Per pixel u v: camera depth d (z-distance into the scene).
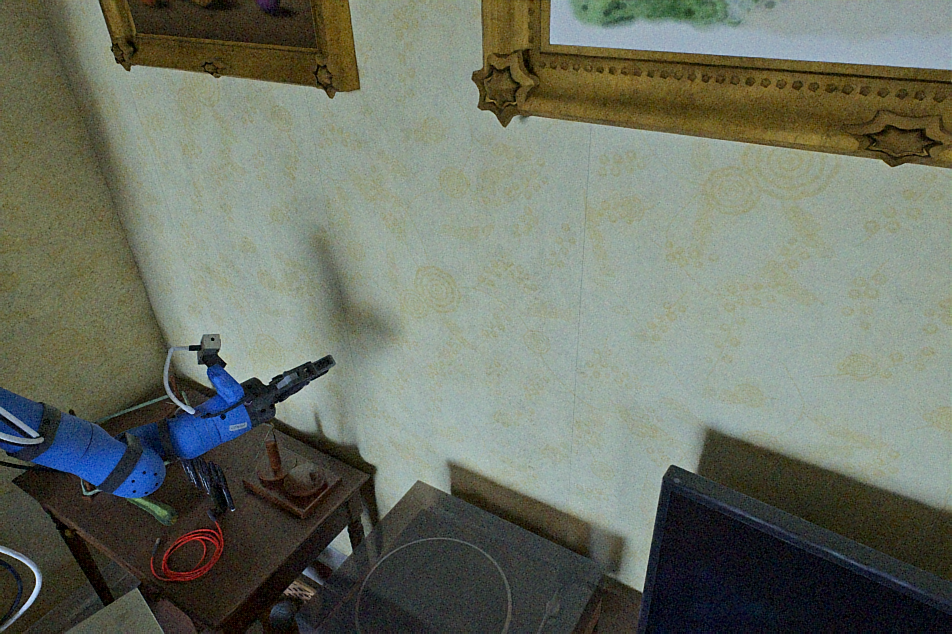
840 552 0.745
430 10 0.903
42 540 1.725
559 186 0.927
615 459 1.128
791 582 0.802
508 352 1.144
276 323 1.510
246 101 1.198
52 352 1.617
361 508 1.591
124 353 1.787
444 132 0.990
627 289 0.948
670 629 0.986
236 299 1.555
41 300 1.562
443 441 1.378
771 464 0.960
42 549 1.732
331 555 1.945
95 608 1.895
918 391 0.794
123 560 1.359
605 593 1.250
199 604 1.263
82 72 1.443
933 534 0.874
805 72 0.672
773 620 0.850
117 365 1.778
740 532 0.814
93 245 1.635
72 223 1.577
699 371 0.949
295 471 1.485
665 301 0.924
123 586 1.960
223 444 1.646
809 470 0.930
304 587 1.760
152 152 1.446
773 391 0.900
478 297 1.119
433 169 1.036
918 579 0.711
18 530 1.662
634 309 0.959
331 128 1.114
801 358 0.855
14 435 0.786
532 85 0.813
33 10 1.393
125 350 1.787
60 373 1.649
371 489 1.645
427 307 1.202
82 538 1.724
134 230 1.662
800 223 0.774
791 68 0.675
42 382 1.616
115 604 1.228
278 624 1.744
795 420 0.903
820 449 0.904
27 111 1.433
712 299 0.883
